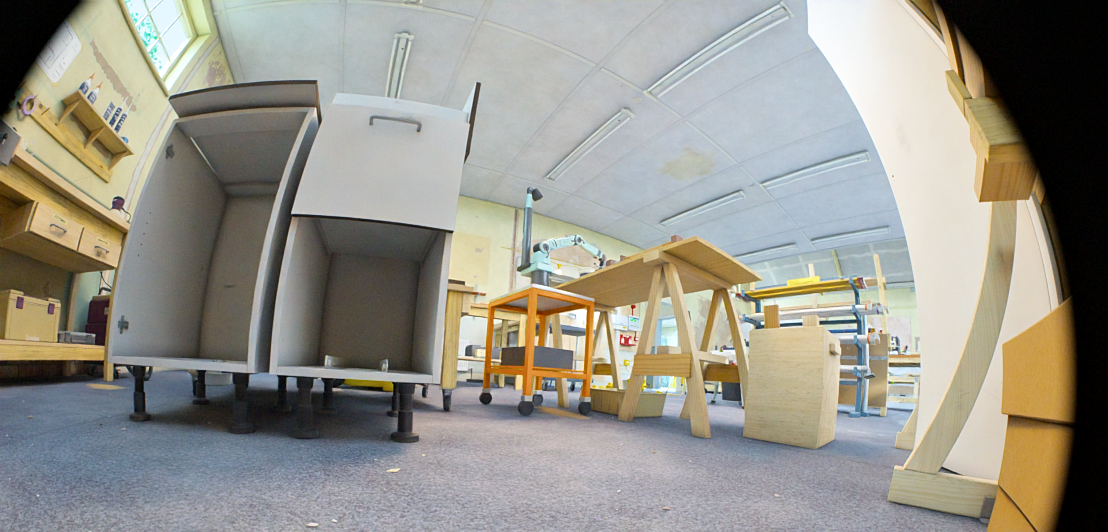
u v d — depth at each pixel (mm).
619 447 864
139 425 447
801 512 343
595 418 1491
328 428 817
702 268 1284
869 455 589
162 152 396
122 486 208
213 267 897
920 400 465
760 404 988
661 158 3439
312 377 671
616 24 1548
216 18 748
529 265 1682
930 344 410
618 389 2046
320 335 1094
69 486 128
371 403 1462
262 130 584
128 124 645
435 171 698
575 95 2594
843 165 2001
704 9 1090
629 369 6586
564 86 2476
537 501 461
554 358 1574
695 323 7485
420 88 2538
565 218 5743
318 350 1079
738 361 1326
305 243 703
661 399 1660
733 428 1267
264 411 923
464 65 2233
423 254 1064
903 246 3423
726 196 3858
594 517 406
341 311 1127
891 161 400
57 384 471
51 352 411
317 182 591
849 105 1190
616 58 1963
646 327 1331
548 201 5147
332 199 610
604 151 3549
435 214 706
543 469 631
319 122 656
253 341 578
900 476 267
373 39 1740
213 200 779
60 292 558
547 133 3331
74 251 462
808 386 805
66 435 218
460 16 1592
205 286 881
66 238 374
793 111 1755
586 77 2295
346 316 1136
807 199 3118
